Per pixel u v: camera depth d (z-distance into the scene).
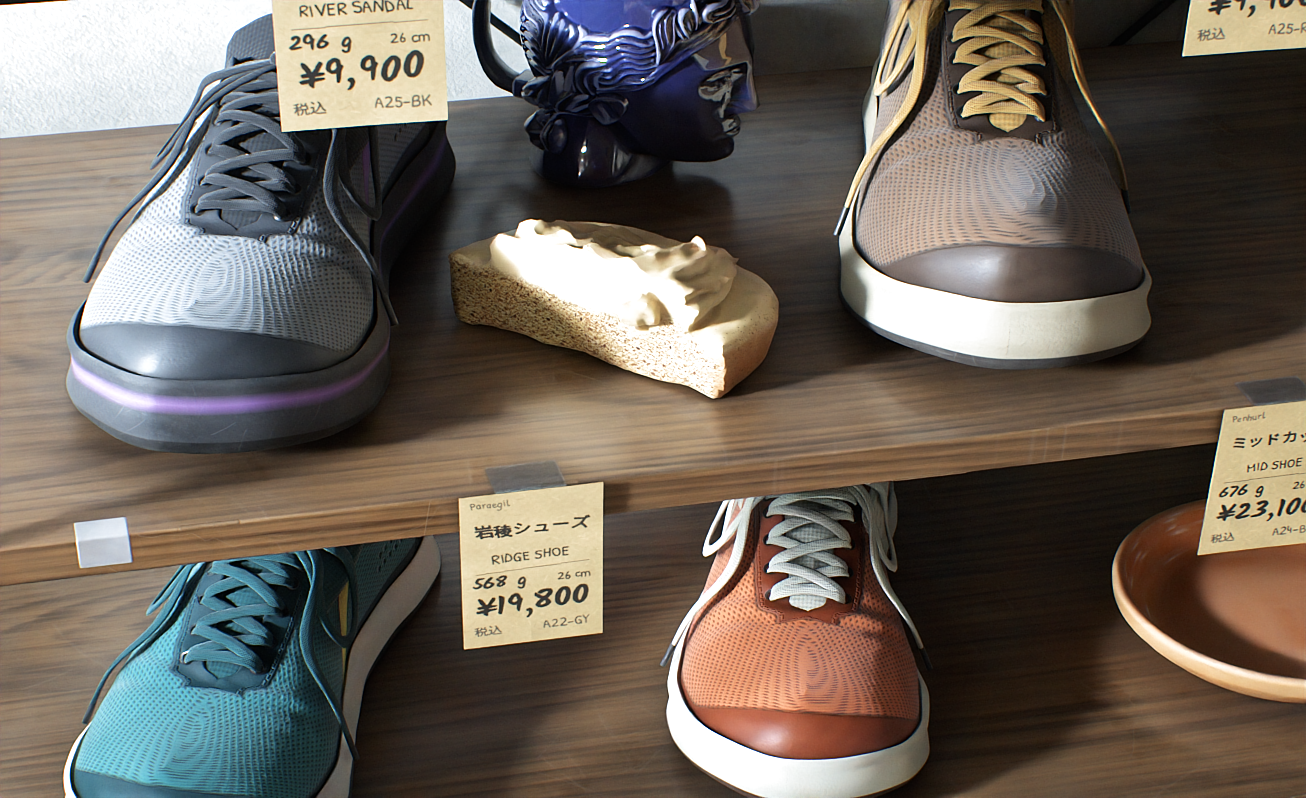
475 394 0.958
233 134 0.958
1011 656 1.188
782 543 1.137
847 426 0.943
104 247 0.966
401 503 0.894
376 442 0.928
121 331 0.894
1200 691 1.168
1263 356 0.992
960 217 0.952
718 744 1.079
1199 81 1.218
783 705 1.069
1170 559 1.242
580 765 1.115
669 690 1.127
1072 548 1.266
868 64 1.255
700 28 1.055
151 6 1.148
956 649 1.192
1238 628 1.195
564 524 0.913
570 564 0.925
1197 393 0.967
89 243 1.057
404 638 1.192
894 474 0.940
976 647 1.194
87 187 1.101
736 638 1.115
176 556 0.885
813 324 1.008
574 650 1.187
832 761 1.059
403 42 0.783
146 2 1.146
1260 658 1.176
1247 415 0.960
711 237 1.071
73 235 1.063
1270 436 0.969
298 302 0.909
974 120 0.995
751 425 0.942
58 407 0.945
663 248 0.953
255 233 0.937
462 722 1.139
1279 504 0.991
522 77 1.125
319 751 1.061
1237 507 0.987
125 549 0.878
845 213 1.010
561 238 0.961
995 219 0.943
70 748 1.119
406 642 1.190
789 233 1.075
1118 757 1.126
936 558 1.256
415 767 1.112
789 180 1.119
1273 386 0.973
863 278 0.988
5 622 1.198
